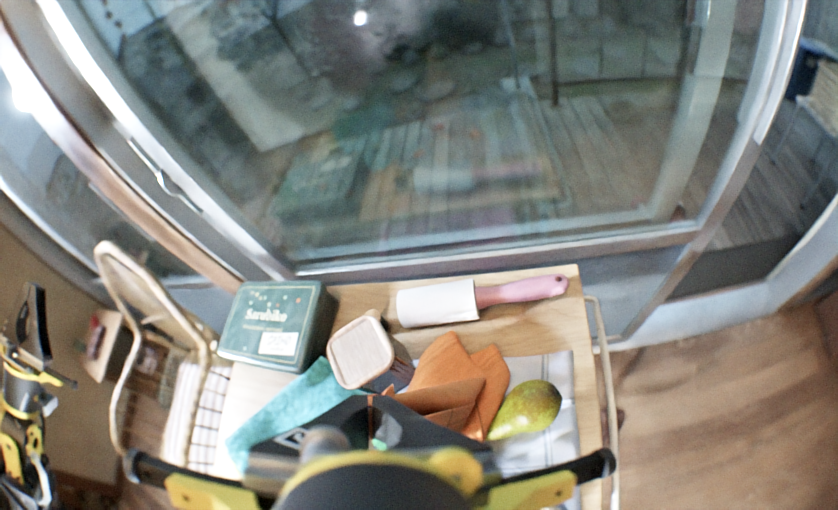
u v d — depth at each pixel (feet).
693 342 2.616
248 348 1.318
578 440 0.892
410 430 0.367
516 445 0.953
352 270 1.844
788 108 3.774
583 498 0.759
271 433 1.080
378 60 0.827
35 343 0.439
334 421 0.380
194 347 2.989
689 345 2.619
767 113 0.650
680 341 2.690
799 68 3.081
